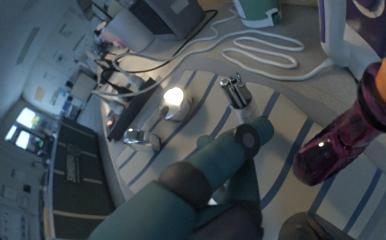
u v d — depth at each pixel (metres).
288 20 0.241
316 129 0.143
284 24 0.243
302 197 0.122
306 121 0.154
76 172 1.498
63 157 1.496
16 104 2.607
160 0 0.307
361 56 0.096
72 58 3.912
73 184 1.304
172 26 0.372
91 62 4.032
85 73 4.342
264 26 0.263
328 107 0.143
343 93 0.138
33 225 1.104
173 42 0.462
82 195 1.297
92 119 3.427
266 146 0.173
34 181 1.899
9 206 0.836
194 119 0.256
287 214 0.123
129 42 0.557
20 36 1.215
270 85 0.204
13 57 1.341
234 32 0.304
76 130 2.220
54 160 1.311
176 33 0.394
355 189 0.085
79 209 1.098
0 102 1.394
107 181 1.885
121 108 0.353
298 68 0.194
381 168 0.069
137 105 0.368
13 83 1.887
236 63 0.267
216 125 0.227
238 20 0.329
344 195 0.092
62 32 3.183
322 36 0.119
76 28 3.466
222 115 0.229
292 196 0.129
